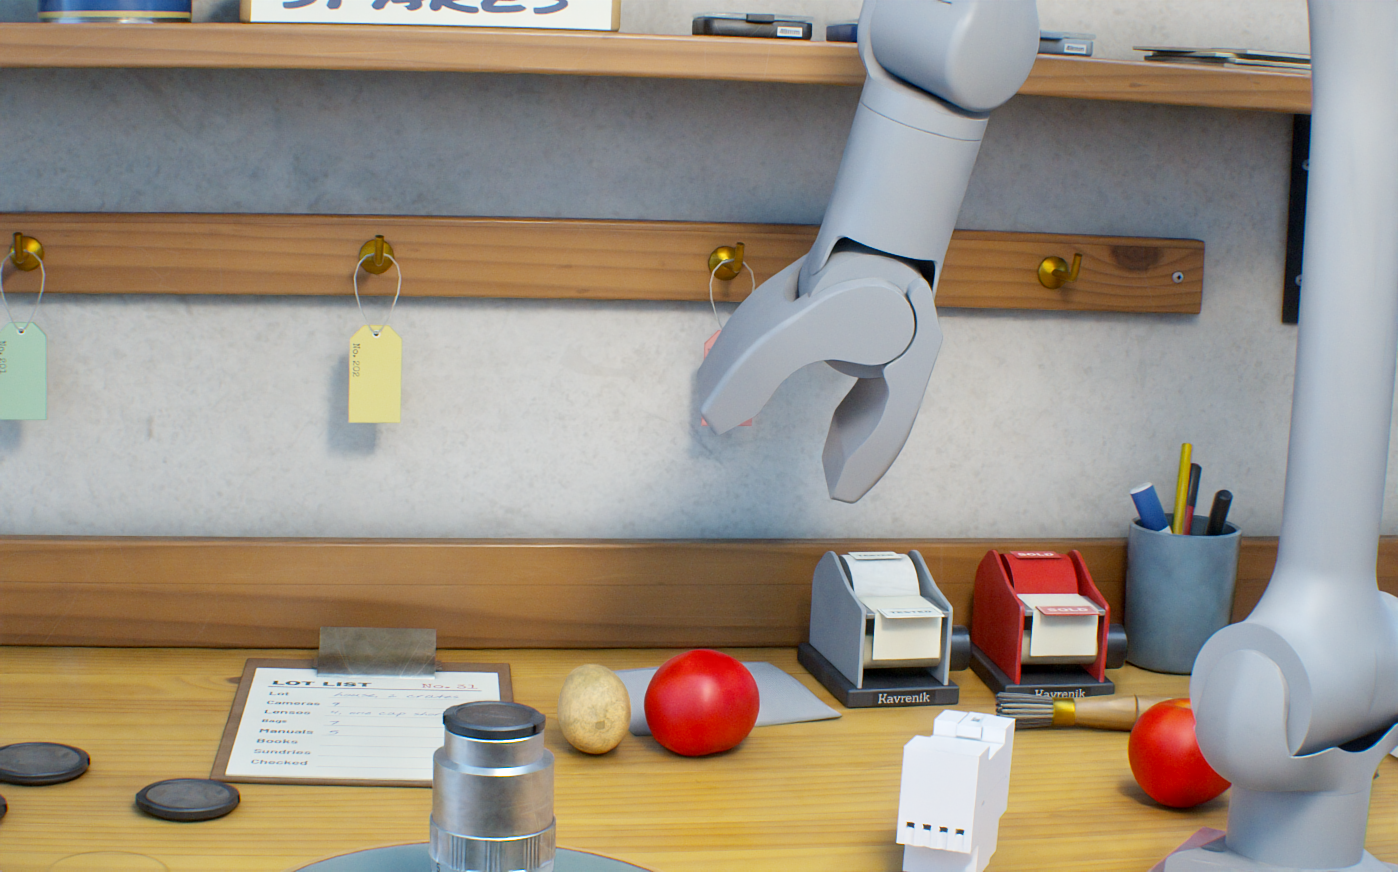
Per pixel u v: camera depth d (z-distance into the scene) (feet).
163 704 4.125
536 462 4.652
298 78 4.425
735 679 3.945
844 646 4.394
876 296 3.588
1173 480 4.911
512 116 4.515
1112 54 4.712
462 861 2.847
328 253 4.435
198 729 3.985
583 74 3.845
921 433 4.787
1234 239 4.836
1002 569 4.495
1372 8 2.864
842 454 3.754
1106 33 4.701
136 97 4.374
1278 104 4.073
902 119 3.520
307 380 4.538
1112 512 4.898
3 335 4.262
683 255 4.562
